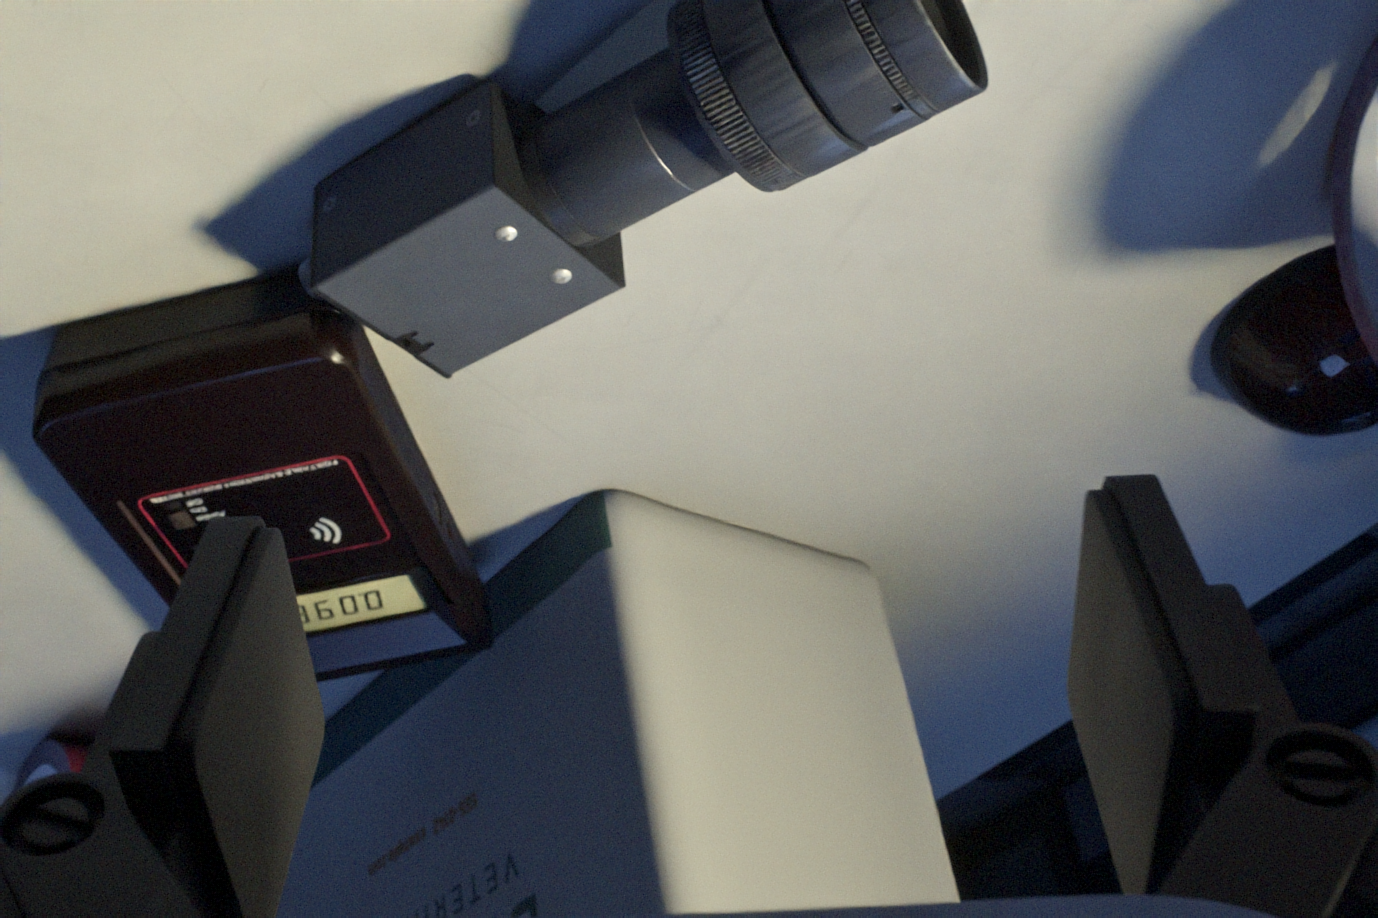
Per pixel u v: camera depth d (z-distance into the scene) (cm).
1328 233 41.4
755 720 44.3
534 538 47.6
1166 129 37.0
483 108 31.6
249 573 15.7
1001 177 37.5
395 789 50.5
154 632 16.2
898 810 46.2
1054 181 37.9
